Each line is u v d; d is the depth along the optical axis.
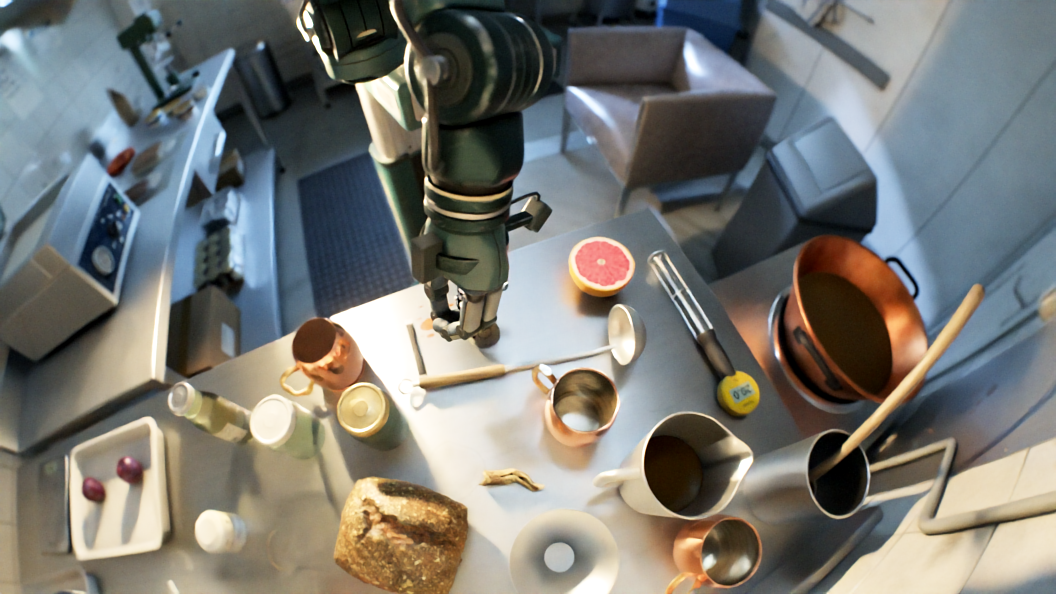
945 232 1.194
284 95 2.441
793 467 0.387
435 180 0.233
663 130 1.293
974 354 0.556
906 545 0.273
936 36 0.786
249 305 1.434
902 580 0.226
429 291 0.340
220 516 0.430
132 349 0.612
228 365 0.595
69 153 0.855
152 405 0.557
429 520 0.421
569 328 0.618
